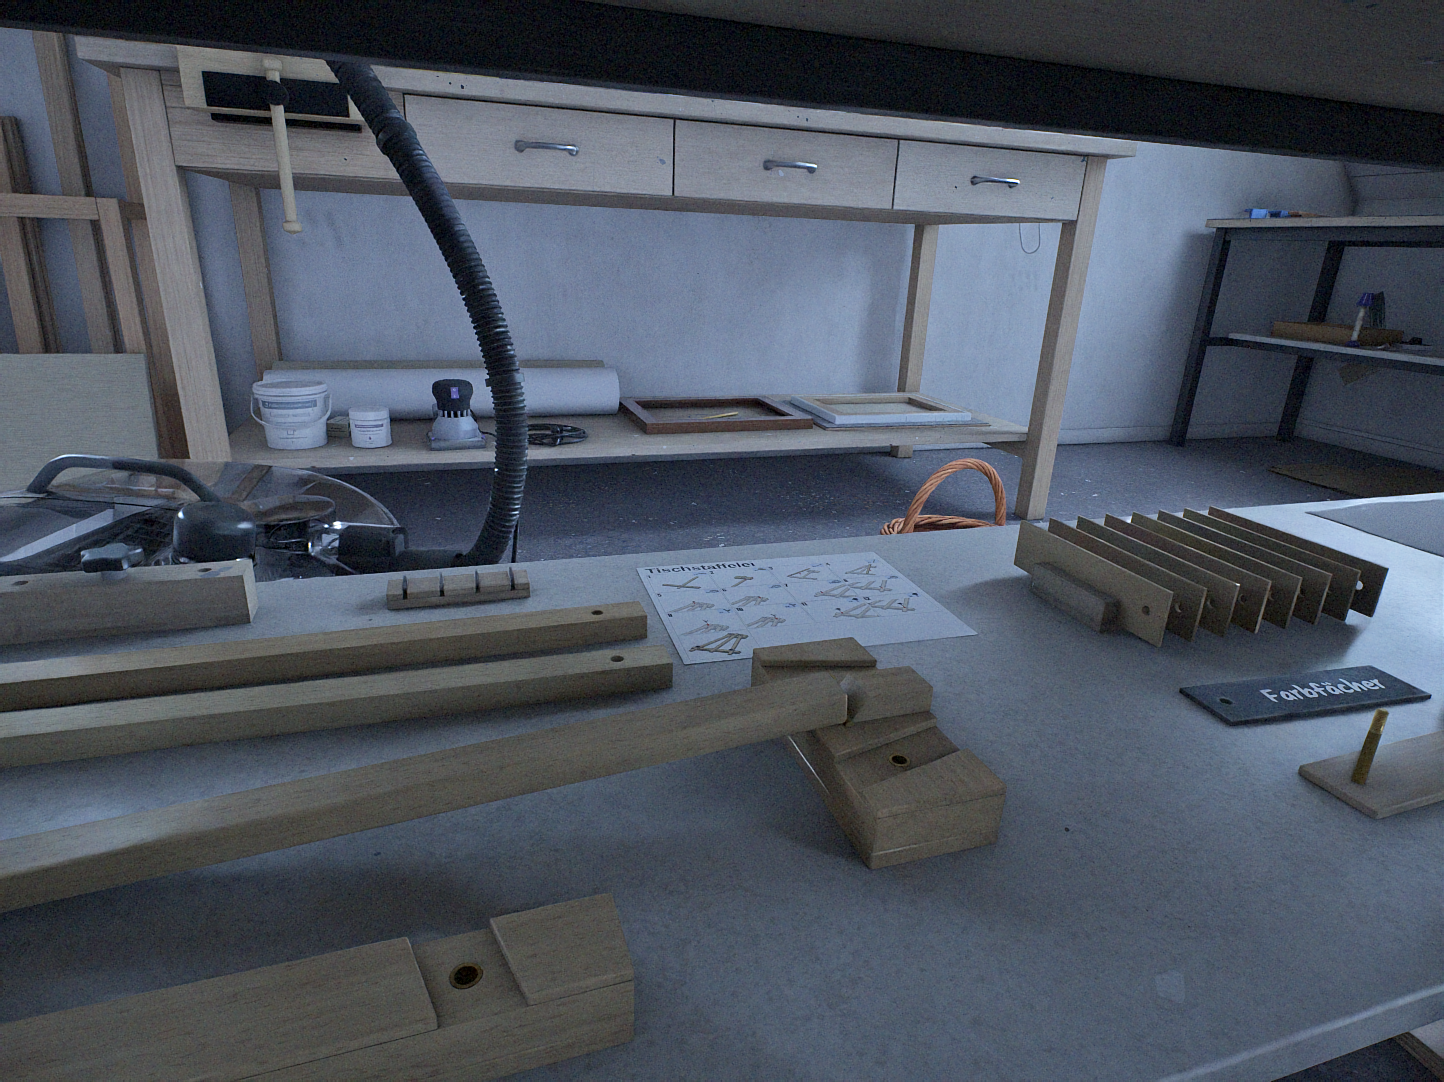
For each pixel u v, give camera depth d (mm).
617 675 430
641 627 494
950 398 2856
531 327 2345
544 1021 232
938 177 1773
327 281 2149
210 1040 211
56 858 278
